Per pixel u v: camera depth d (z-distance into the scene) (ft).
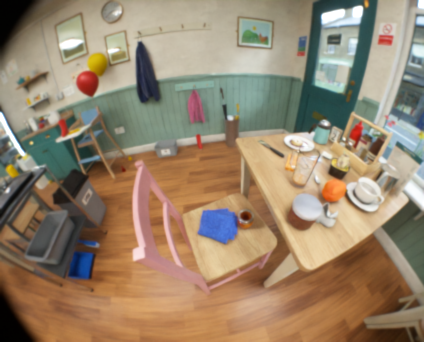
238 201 2.726
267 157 2.171
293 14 4.292
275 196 1.576
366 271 2.541
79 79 2.704
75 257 2.393
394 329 1.226
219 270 1.748
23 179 1.233
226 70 5.547
